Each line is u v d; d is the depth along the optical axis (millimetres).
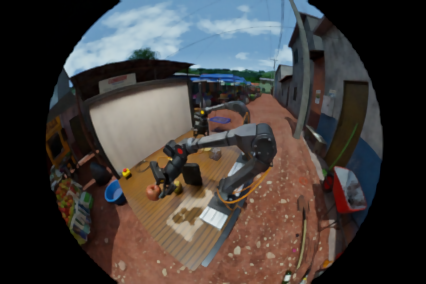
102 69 927
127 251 406
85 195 619
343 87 651
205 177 685
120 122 597
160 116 959
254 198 1221
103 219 619
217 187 385
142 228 780
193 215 444
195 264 212
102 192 1051
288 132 2990
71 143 1309
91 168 986
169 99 996
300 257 299
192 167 537
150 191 337
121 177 628
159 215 422
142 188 573
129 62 1461
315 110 2197
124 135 656
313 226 569
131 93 612
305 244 424
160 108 933
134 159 782
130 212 931
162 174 334
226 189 350
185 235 342
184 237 332
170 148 381
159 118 952
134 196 502
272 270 320
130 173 650
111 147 556
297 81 4170
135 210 414
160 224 375
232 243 727
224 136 265
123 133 643
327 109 1337
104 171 1276
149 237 700
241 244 703
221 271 435
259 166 252
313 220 641
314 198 916
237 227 894
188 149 327
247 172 286
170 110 1050
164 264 440
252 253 580
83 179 1093
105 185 1219
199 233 356
